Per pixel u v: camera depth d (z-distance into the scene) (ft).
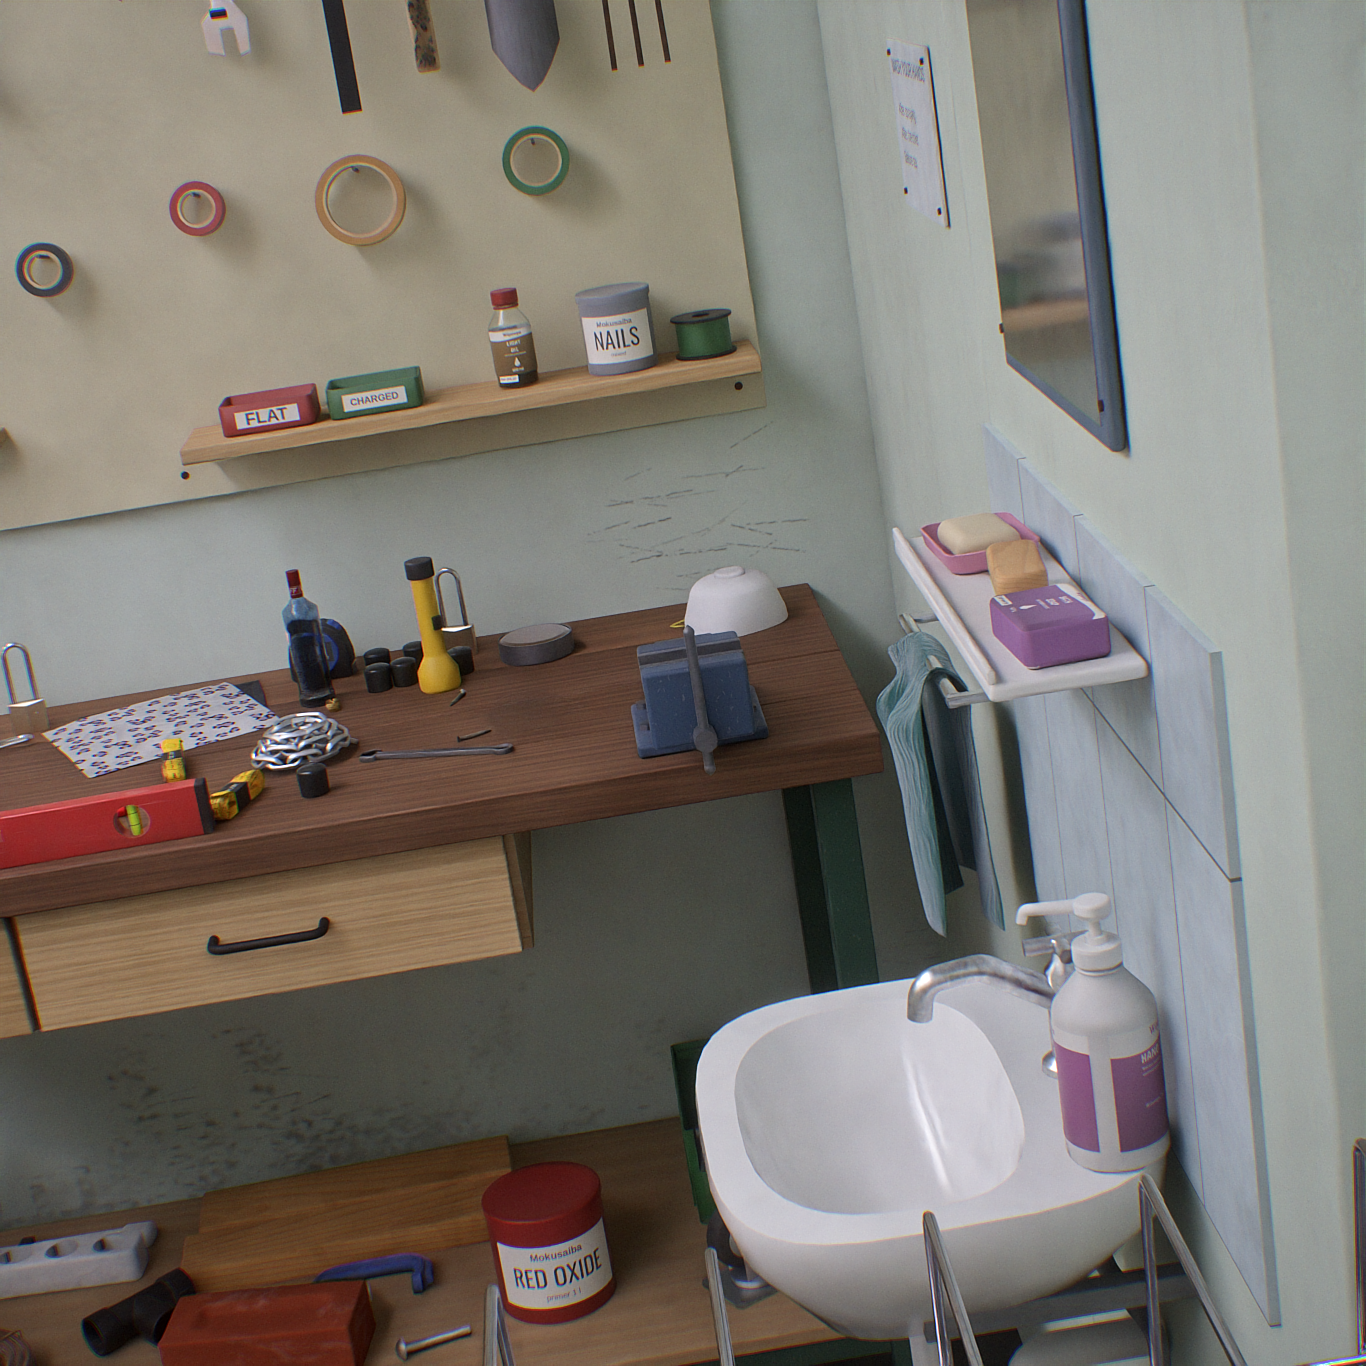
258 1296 9.001
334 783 8.229
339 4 8.827
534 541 9.654
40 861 7.900
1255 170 3.870
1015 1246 5.489
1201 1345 5.920
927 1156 6.487
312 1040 10.182
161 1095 10.202
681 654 7.882
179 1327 8.876
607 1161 10.041
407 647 9.376
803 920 9.979
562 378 9.198
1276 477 4.036
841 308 9.483
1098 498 5.498
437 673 9.021
